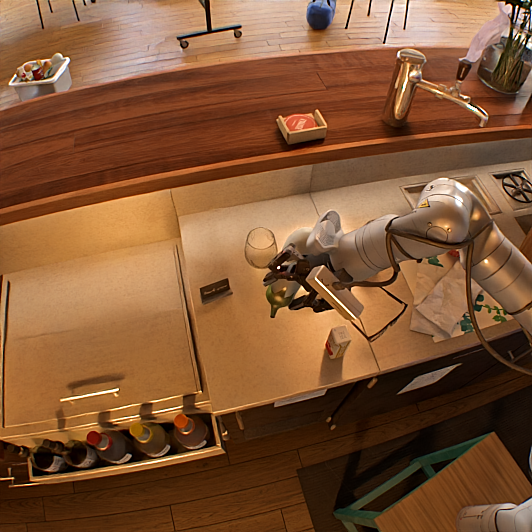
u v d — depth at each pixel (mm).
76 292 1141
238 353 962
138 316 1101
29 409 950
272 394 913
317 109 1158
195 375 1014
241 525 1506
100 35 3482
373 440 1698
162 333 1077
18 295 1129
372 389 1145
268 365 948
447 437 1696
